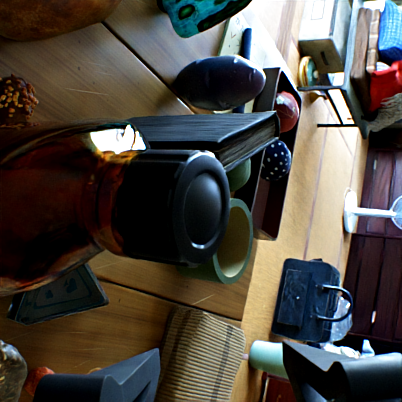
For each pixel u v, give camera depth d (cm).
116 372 15.8
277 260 262.9
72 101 35.8
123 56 40.4
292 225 279.9
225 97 43.4
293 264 266.6
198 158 12.0
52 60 33.7
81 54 36.1
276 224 66.3
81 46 36.1
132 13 40.9
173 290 49.6
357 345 360.7
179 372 45.4
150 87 44.0
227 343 53.0
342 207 379.1
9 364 25.0
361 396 12.2
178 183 11.3
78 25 30.7
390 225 414.3
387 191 426.1
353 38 258.5
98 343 40.0
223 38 54.7
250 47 58.0
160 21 44.5
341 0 270.8
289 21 258.4
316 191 315.8
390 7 254.1
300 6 272.0
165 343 47.4
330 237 354.1
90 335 39.1
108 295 40.8
